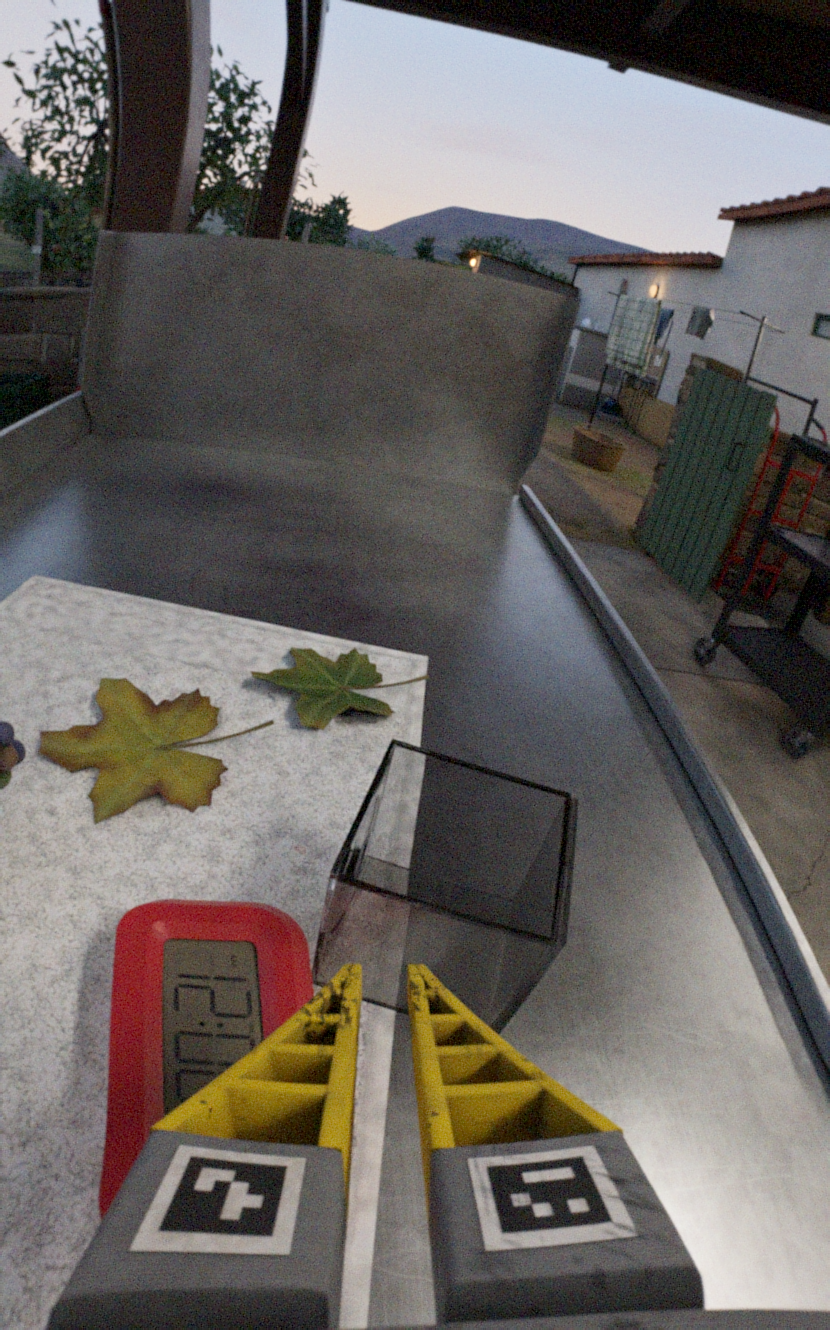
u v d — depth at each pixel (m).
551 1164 0.059
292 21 1.758
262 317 0.741
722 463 2.875
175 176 0.984
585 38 2.002
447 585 0.594
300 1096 0.078
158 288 0.699
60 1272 0.133
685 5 1.968
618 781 0.402
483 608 0.569
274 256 0.696
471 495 0.853
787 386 5.078
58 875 0.250
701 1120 0.208
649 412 7.947
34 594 0.431
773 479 3.460
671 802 0.394
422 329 0.768
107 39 0.882
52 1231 0.138
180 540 0.563
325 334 0.762
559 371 0.763
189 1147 0.060
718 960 0.288
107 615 0.429
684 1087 0.223
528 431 0.855
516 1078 0.088
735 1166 0.191
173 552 0.541
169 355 0.754
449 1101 0.079
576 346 8.497
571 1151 0.062
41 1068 0.174
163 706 0.361
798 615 2.662
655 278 7.783
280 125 2.119
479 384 0.815
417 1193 0.173
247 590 0.510
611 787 0.395
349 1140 0.077
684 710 2.254
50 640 0.390
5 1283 0.130
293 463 0.821
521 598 0.605
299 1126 0.078
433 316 0.759
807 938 1.394
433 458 0.869
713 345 6.372
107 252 0.644
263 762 0.345
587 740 0.433
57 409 0.665
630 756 0.428
